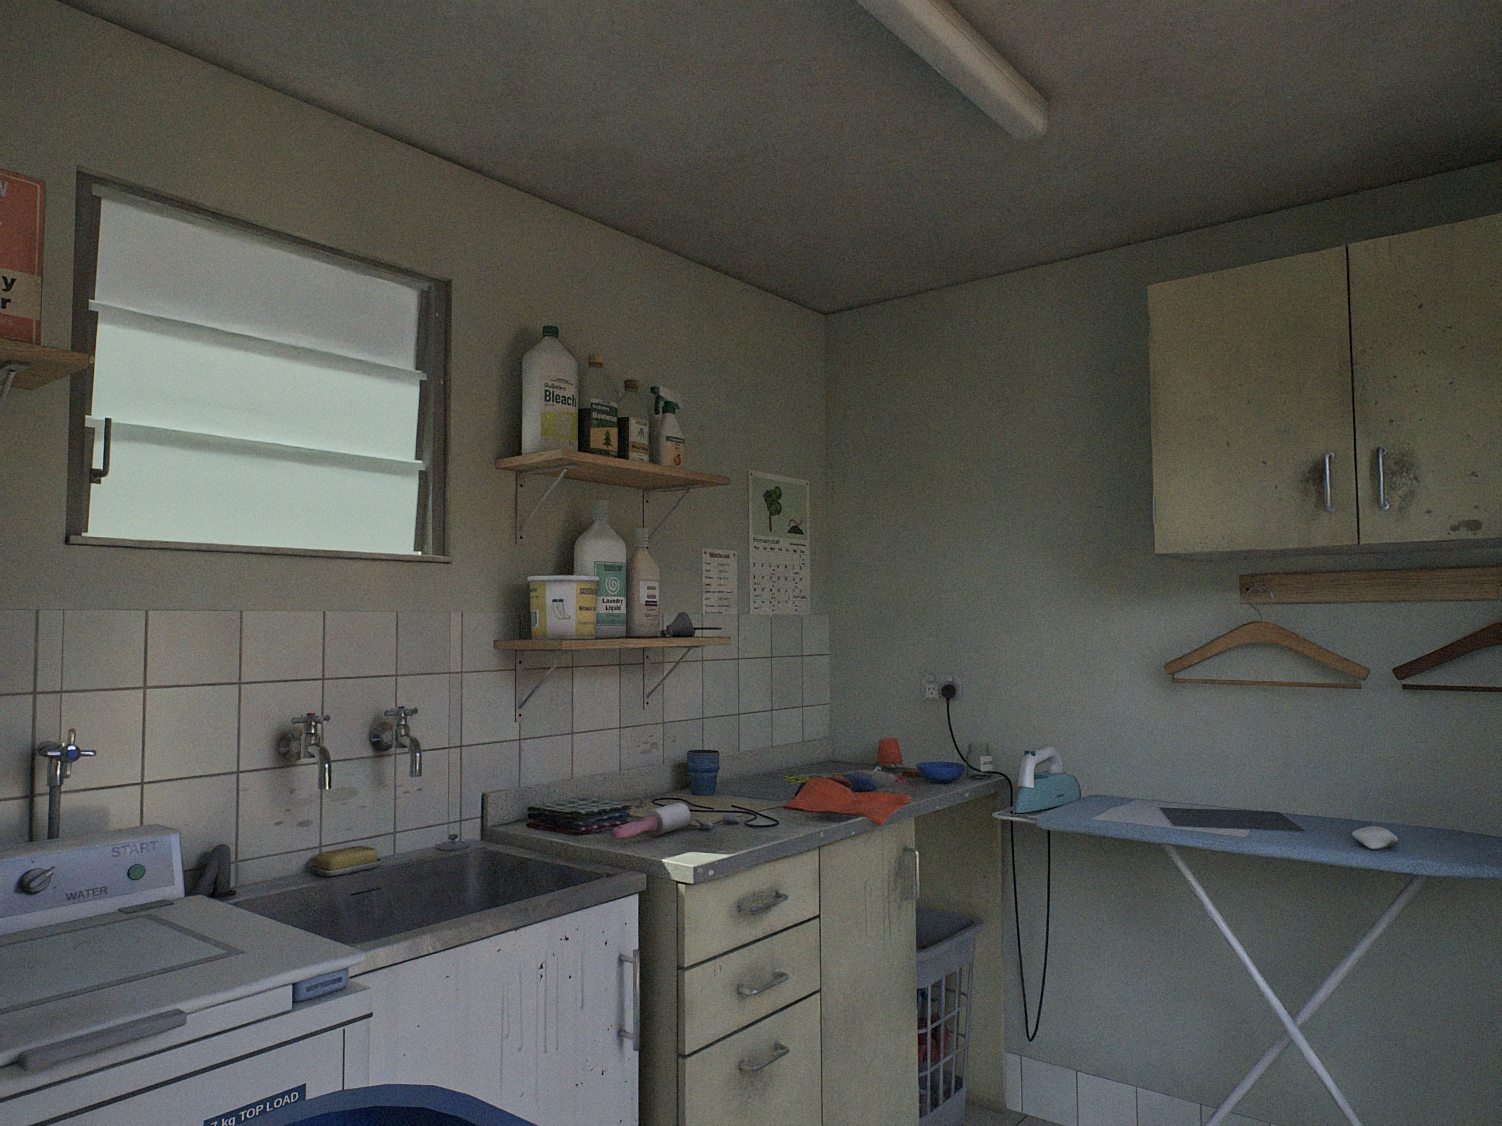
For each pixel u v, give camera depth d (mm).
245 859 1781
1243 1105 2437
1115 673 2663
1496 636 2125
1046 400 2808
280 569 1853
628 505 2552
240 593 1795
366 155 2021
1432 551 2247
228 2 1615
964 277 2925
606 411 2329
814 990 2102
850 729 3157
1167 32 1715
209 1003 1069
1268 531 2177
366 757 1968
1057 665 2760
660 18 1666
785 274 2890
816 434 3215
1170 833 2165
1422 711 2247
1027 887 2787
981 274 2901
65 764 1484
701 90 1891
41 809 1546
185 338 1779
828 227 2549
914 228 2560
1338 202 2387
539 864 1948
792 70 1825
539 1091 1638
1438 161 2205
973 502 2931
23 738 1531
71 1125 965
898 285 2991
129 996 1065
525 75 1835
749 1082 1927
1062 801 2539
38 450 1564
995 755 2860
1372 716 2305
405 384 2117
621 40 1728
